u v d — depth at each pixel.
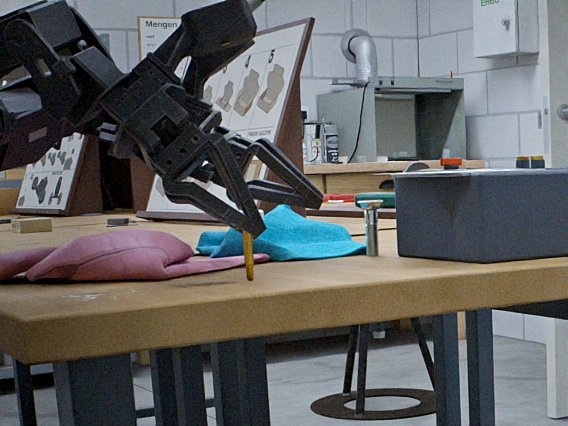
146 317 0.645
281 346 5.149
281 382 4.283
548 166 3.386
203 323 0.667
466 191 0.838
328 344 5.171
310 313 0.710
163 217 1.717
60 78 0.691
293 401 3.928
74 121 0.733
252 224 0.743
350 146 4.970
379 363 4.641
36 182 2.444
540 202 0.860
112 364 0.656
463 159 5.103
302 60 1.487
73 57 0.706
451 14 5.201
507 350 4.880
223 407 2.049
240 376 1.960
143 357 4.747
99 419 0.656
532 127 4.857
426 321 5.739
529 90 4.833
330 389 4.125
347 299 0.725
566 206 0.877
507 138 5.008
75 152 2.239
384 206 1.699
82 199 2.251
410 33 5.419
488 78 5.050
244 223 0.740
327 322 0.719
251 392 1.947
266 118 1.523
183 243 0.867
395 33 5.369
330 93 5.048
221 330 0.675
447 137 5.178
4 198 2.586
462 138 5.085
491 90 5.045
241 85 1.618
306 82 5.127
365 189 4.763
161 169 0.705
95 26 4.489
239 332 0.682
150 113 0.667
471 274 0.782
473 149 5.223
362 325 3.656
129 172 2.378
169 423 1.988
